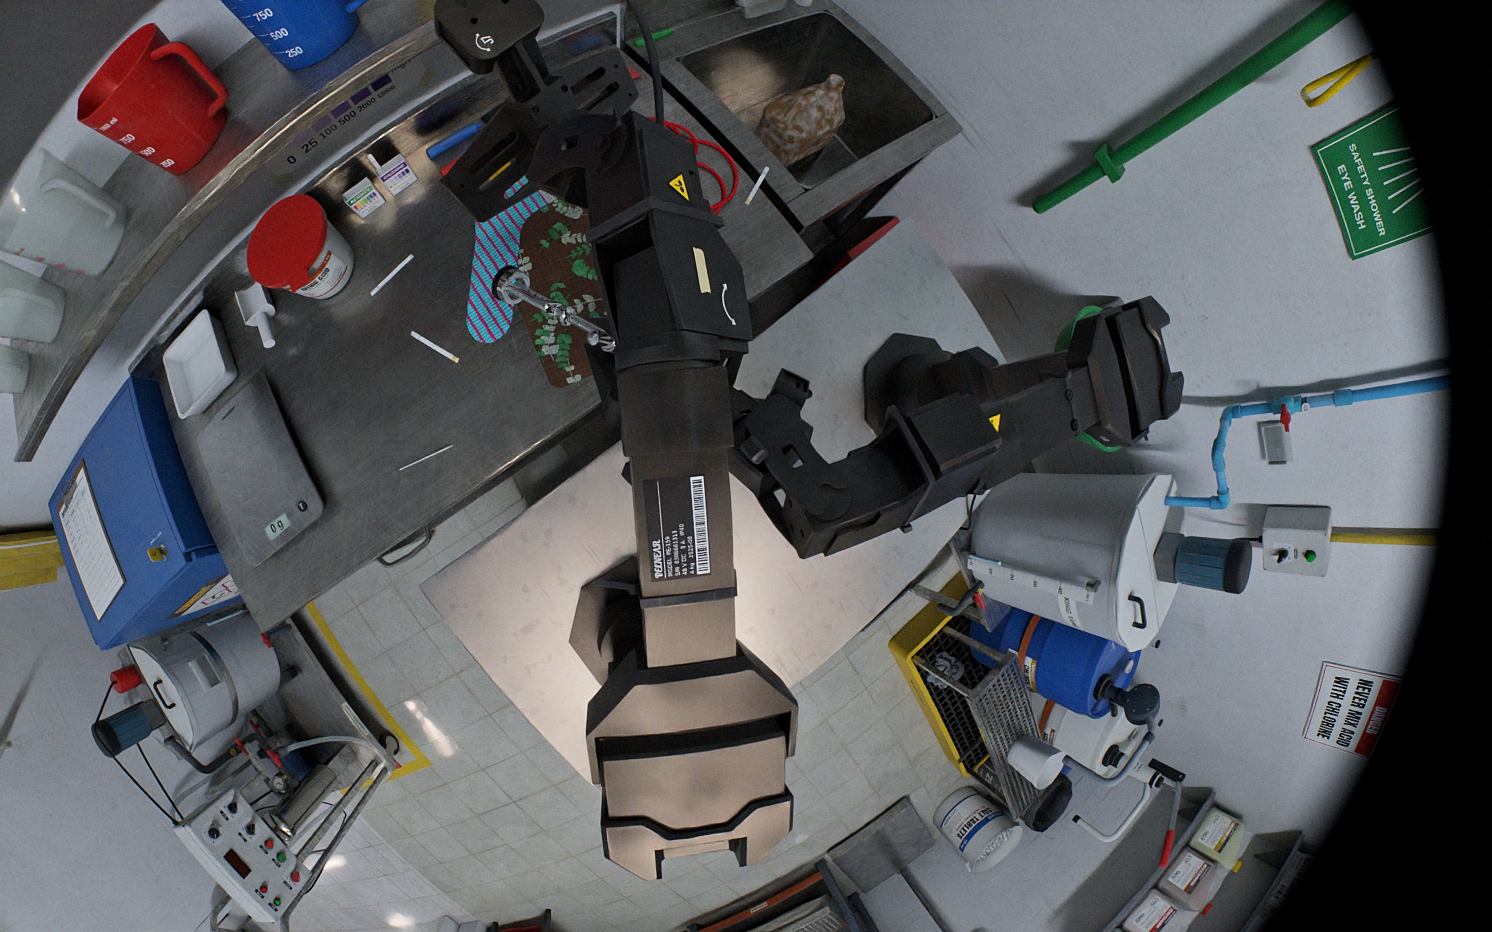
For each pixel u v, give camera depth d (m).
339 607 1.423
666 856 0.159
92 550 0.546
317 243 0.535
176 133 0.263
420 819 1.304
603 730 0.166
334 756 1.107
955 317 0.629
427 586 0.587
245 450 0.610
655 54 0.182
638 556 0.184
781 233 0.671
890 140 0.871
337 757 1.109
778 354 0.622
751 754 0.163
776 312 1.539
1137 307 0.183
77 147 0.251
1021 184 0.680
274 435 0.612
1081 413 0.193
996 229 0.819
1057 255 0.685
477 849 1.286
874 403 0.604
